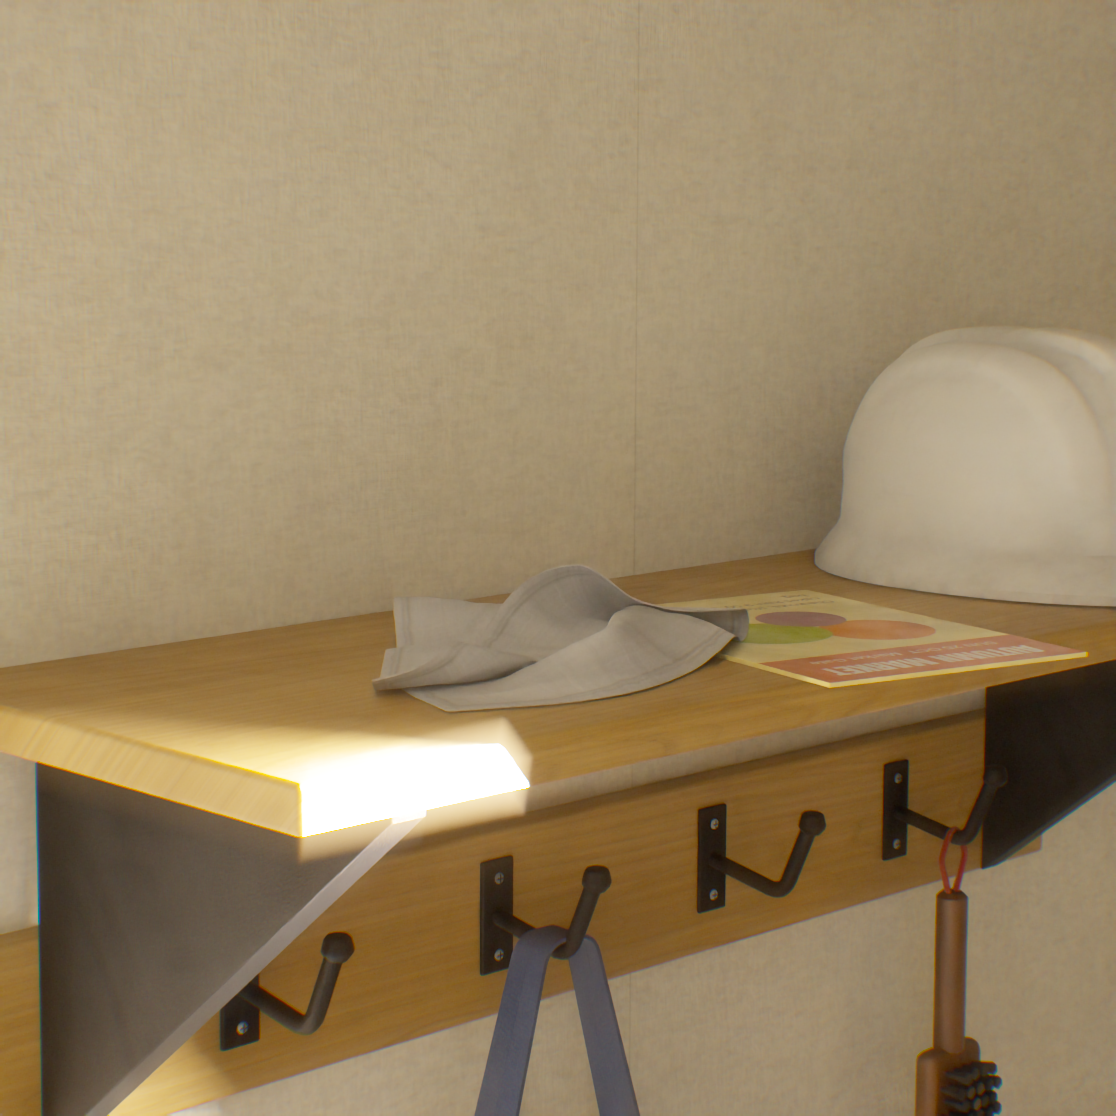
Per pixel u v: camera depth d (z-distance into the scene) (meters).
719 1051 1.504
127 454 1.164
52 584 1.143
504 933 1.335
